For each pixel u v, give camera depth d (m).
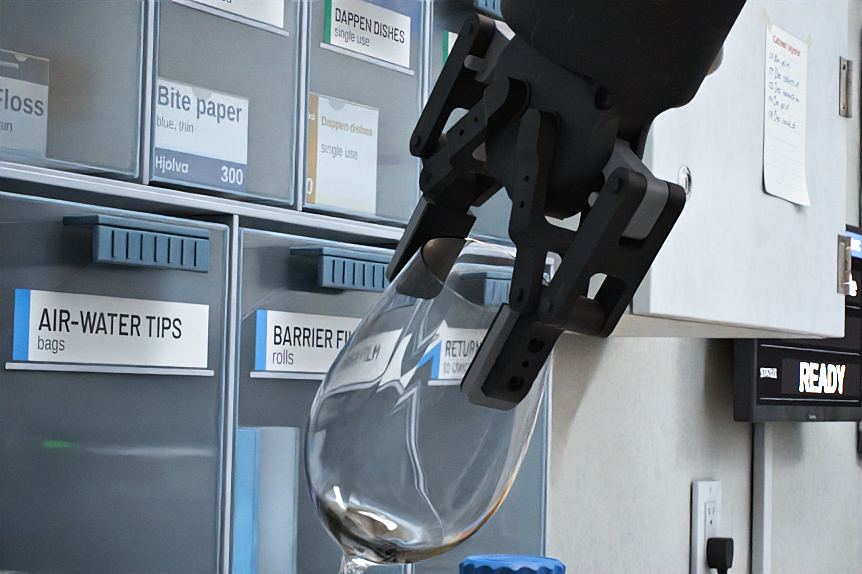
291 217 1.098
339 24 1.190
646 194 0.600
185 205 1.012
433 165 0.700
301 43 1.153
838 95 1.788
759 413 2.093
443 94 0.704
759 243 1.602
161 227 0.957
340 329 1.143
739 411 2.082
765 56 1.617
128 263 0.935
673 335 1.827
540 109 0.649
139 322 0.978
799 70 1.690
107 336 0.956
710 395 2.158
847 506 2.587
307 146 1.158
